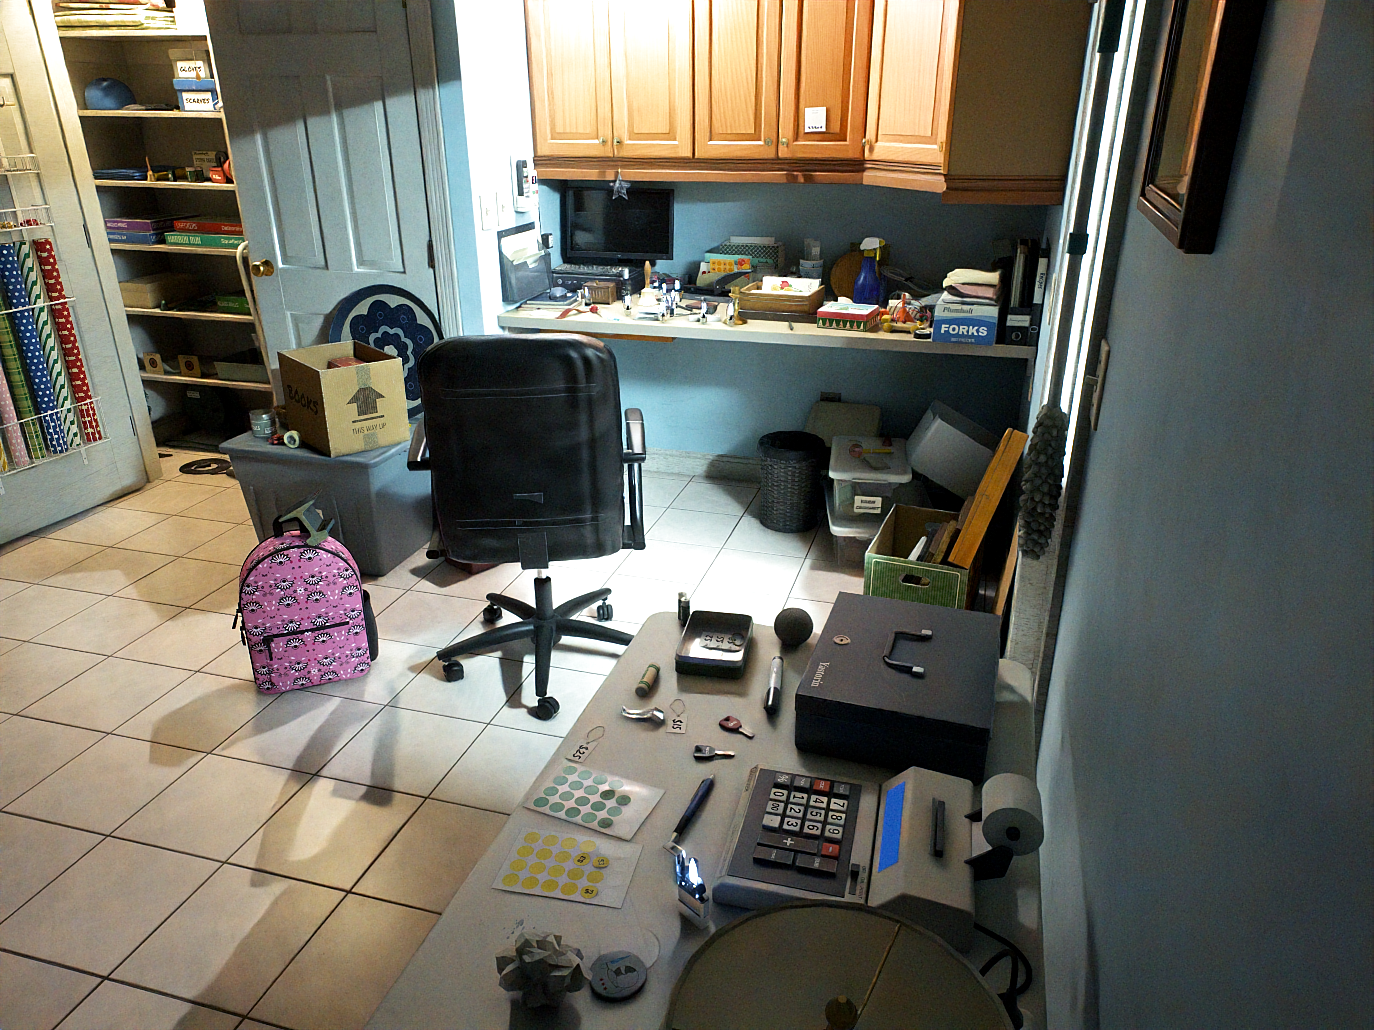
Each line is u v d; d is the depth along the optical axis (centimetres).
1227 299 69.7
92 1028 180.2
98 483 403.2
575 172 368.4
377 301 357.6
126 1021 181.3
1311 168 54.2
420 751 252.8
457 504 244.0
